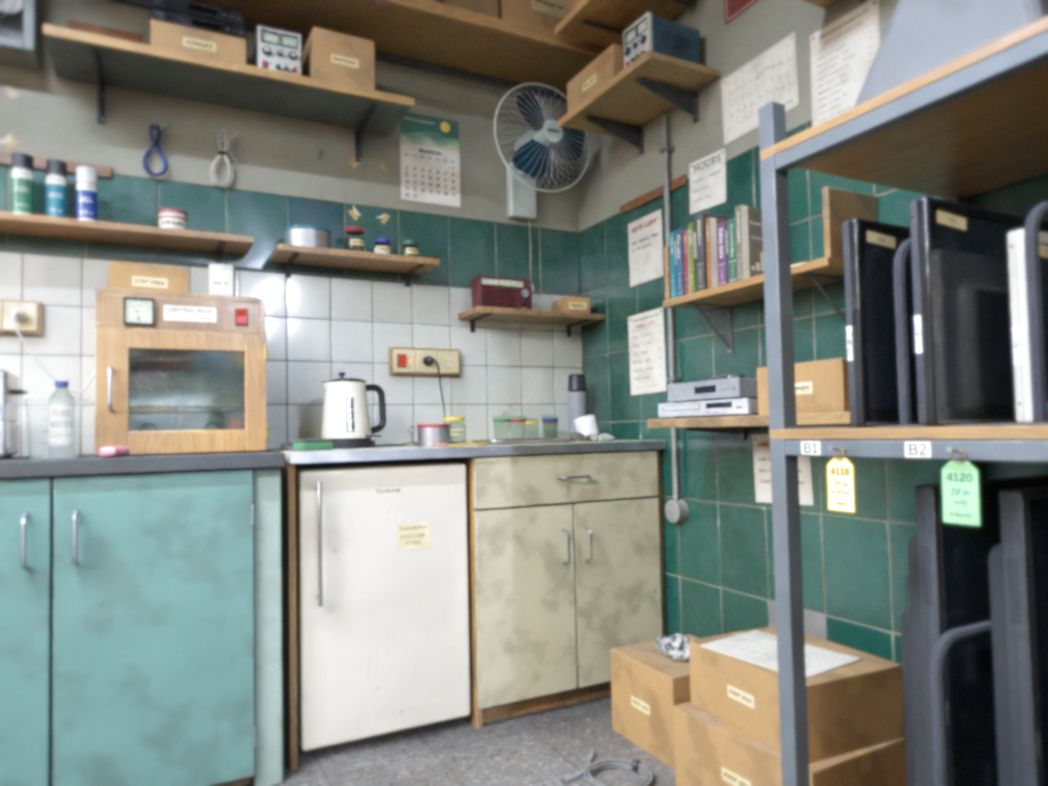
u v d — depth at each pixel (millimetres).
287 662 1986
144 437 1890
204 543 1797
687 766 1778
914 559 1207
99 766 1674
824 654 1695
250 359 2019
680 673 1946
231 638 1815
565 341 3001
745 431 2200
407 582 2121
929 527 1172
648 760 1962
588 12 2454
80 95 2239
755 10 2162
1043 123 1205
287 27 2503
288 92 2339
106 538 1701
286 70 2282
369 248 2639
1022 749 1047
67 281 2197
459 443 2229
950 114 1162
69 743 1649
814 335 1973
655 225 2589
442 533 2178
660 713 1958
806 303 1994
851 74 1862
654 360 2595
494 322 2854
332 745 2099
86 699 1668
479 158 2861
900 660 1744
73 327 2199
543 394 2941
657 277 2579
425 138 2756
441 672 2157
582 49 2665
